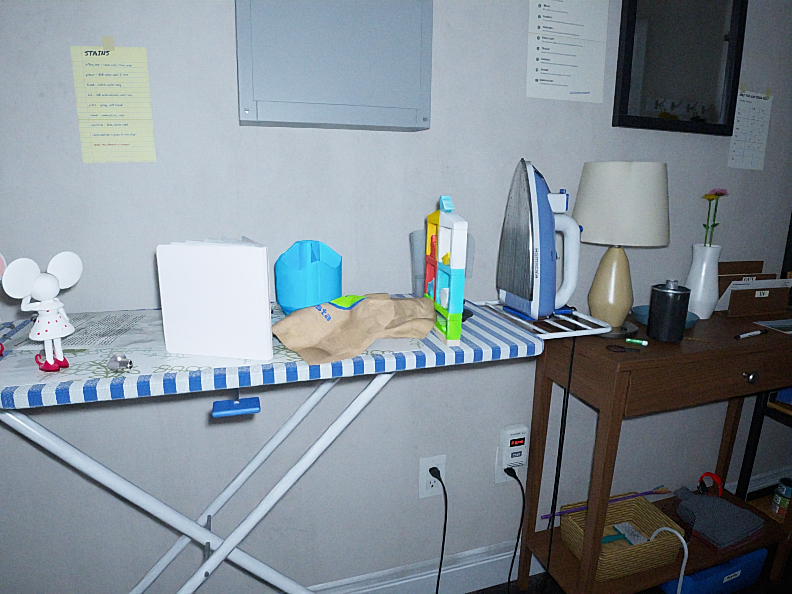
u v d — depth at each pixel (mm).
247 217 987
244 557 885
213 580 1144
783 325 1213
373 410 1171
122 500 1036
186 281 656
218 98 922
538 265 884
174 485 1064
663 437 1502
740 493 1612
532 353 752
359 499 1215
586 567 1095
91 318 846
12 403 548
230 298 651
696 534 1332
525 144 1137
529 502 1315
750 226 1419
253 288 642
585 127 1175
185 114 911
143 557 1078
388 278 1108
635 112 1198
